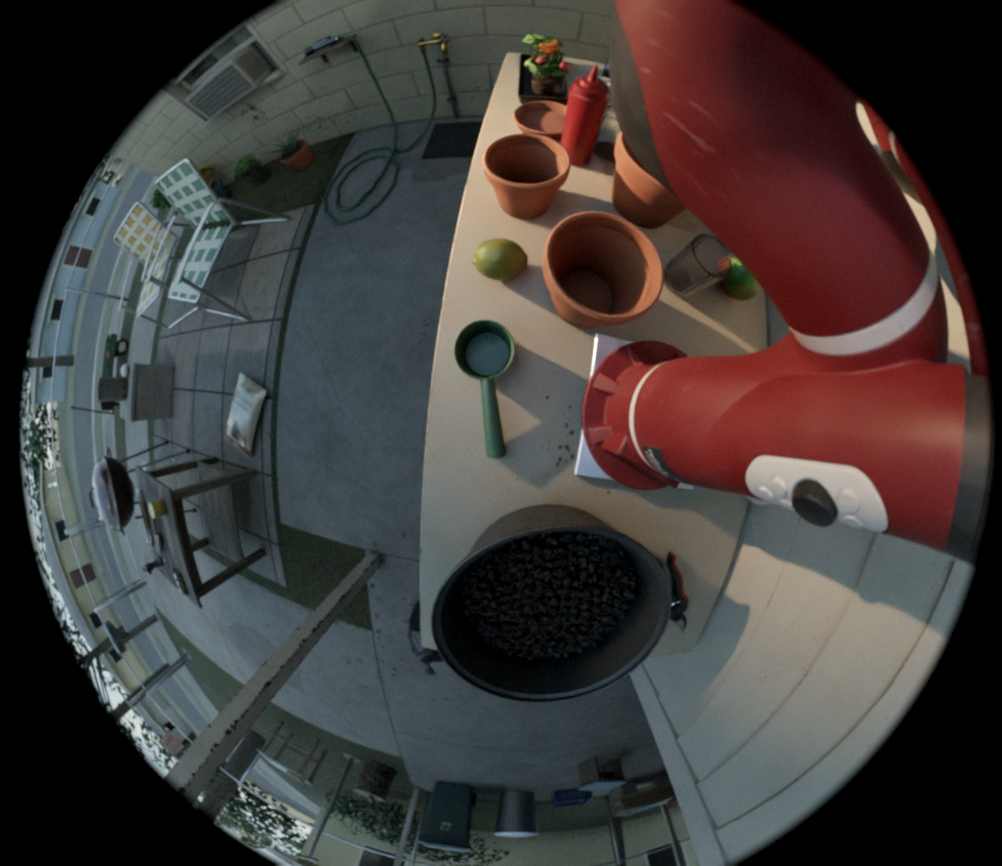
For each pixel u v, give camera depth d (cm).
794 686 17.9
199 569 138.0
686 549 42.3
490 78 76.2
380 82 69.8
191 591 69.6
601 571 35.8
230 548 113.7
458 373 40.8
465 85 81.0
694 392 21.0
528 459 41.6
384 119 101.2
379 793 116.7
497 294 39.6
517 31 42.9
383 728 145.2
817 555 24.6
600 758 145.1
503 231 38.6
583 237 30.6
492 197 38.1
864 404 6.5
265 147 90.6
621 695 135.0
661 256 38.2
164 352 122.6
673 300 38.9
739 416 16.1
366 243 115.1
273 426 124.3
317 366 121.0
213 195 55.9
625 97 7.0
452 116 105.8
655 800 113.6
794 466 11.0
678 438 22.6
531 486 41.9
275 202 112.2
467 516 42.6
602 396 38.4
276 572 132.7
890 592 9.2
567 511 37.5
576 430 41.1
